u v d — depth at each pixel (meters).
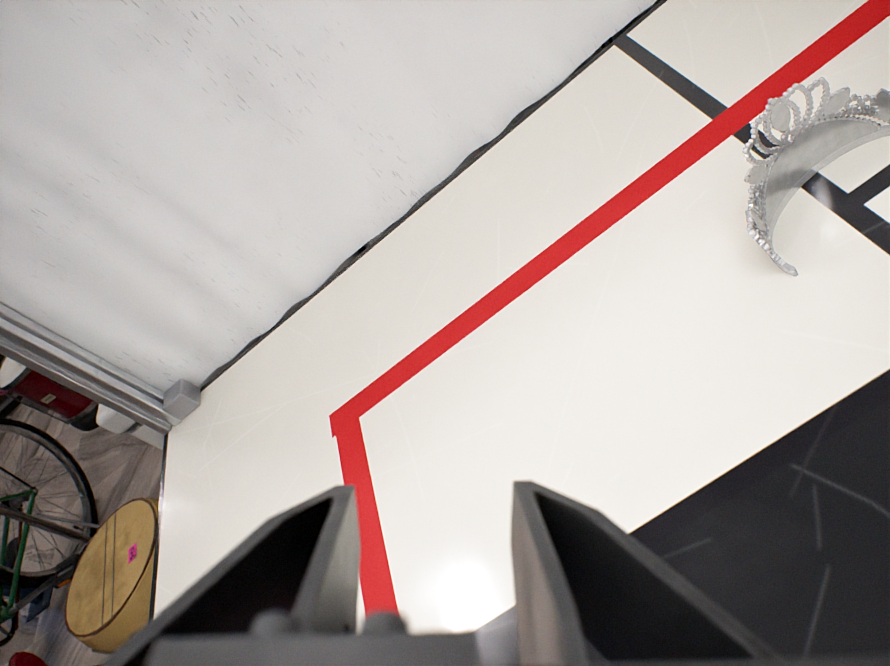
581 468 0.577
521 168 0.855
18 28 0.722
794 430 0.488
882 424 0.455
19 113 0.776
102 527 1.630
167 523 0.919
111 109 0.792
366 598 0.643
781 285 0.554
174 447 1.016
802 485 0.465
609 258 0.684
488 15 0.831
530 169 0.842
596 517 0.099
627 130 0.770
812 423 0.483
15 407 4.257
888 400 0.461
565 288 0.699
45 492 3.328
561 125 0.851
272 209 0.922
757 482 0.484
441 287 0.826
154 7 0.743
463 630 0.051
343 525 0.099
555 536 0.107
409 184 0.947
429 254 0.878
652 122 0.752
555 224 0.760
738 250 0.596
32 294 0.909
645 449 0.550
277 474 0.828
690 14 0.812
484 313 0.754
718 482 0.501
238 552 0.094
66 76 0.759
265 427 0.897
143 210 0.878
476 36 0.847
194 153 0.849
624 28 1.592
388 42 0.829
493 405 0.675
